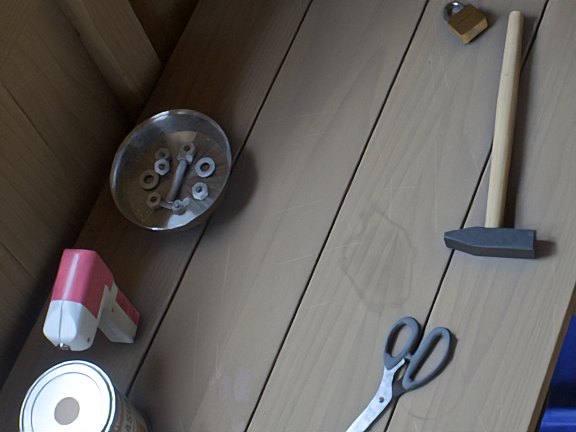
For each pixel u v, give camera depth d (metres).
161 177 1.491
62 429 1.245
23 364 1.411
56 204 1.496
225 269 1.441
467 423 1.330
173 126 1.510
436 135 1.493
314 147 1.503
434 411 1.339
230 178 1.495
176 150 1.506
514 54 1.508
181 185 1.483
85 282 1.279
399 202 1.458
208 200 1.470
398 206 1.455
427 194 1.459
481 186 1.456
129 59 1.502
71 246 1.548
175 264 1.450
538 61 1.526
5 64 1.342
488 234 1.400
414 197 1.459
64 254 1.295
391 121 1.508
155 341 1.408
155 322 1.419
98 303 1.303
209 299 1.425
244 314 1.413
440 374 1.357
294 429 1.345
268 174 1.492
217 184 1.479
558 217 1.429
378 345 1.380
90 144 1.538
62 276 1.280
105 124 1.559
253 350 1.392
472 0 1.577
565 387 2.027
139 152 1.505
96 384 1.263
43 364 1.409
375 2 1.591
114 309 1.353
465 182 1.461
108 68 1.498
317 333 1.393
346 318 1.398
